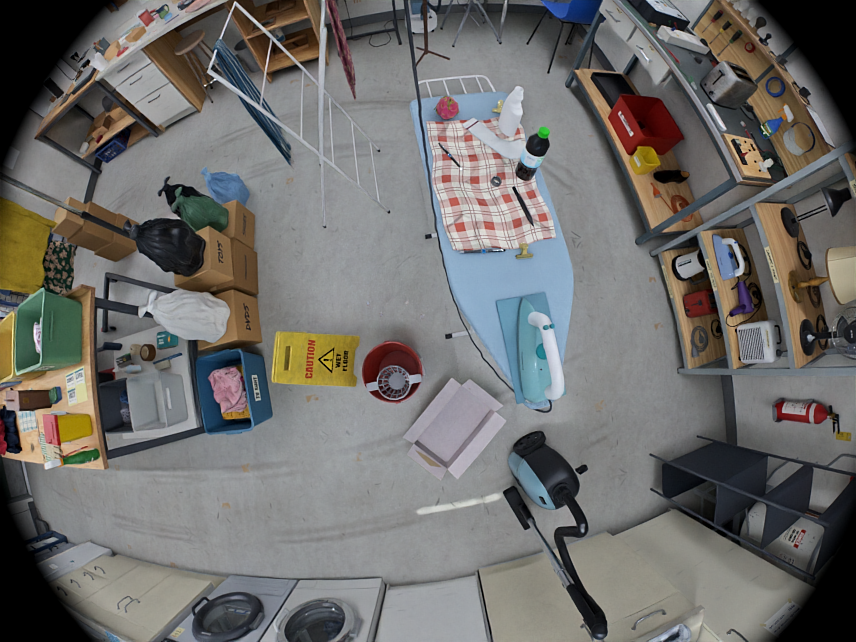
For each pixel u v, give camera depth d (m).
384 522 1.538
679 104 1.375
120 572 1.161
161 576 1.263
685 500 1.513
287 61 1.802
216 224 1.414
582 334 1.651
